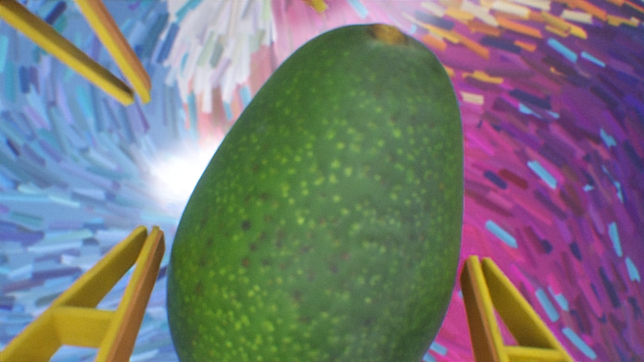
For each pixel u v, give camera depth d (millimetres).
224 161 117
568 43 325
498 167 325
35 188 306
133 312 107
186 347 118
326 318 104
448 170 113
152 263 118
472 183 325
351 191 104
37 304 309
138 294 110
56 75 304
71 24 303
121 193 310
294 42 313
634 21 327
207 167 124
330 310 104
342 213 103
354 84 108
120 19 305
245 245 106
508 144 325
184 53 308
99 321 104
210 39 309
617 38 327
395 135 106
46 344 104
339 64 110
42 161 305
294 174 105
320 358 107
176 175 311
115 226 310
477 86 322
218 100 311
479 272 123
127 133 308
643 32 328
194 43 308
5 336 309
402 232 106
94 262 310
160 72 308
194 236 115
